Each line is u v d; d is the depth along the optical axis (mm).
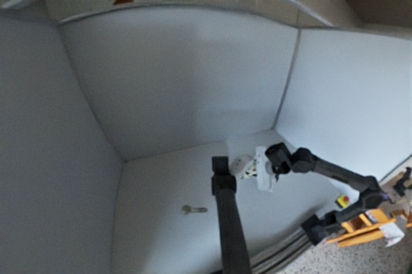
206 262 425
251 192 710
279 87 941
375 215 508
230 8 476
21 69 165
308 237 439
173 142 951
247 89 863
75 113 433
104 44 419
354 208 278
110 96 584
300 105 872
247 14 525
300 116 898
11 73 137
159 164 888
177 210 627
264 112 1071
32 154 207
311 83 724
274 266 381
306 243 424
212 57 648
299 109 891
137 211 602
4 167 121
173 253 451
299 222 532
